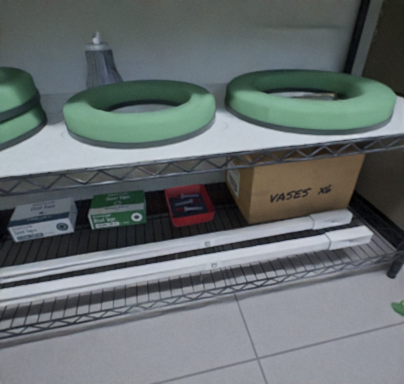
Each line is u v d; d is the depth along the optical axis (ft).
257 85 2.214
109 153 1.460
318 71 2.382
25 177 1.305
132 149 1.492
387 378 1.928
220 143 1.551
